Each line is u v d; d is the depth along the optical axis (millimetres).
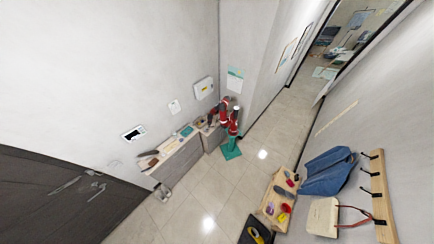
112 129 1165
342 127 1701
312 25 2768
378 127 1173
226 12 1417
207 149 2466
